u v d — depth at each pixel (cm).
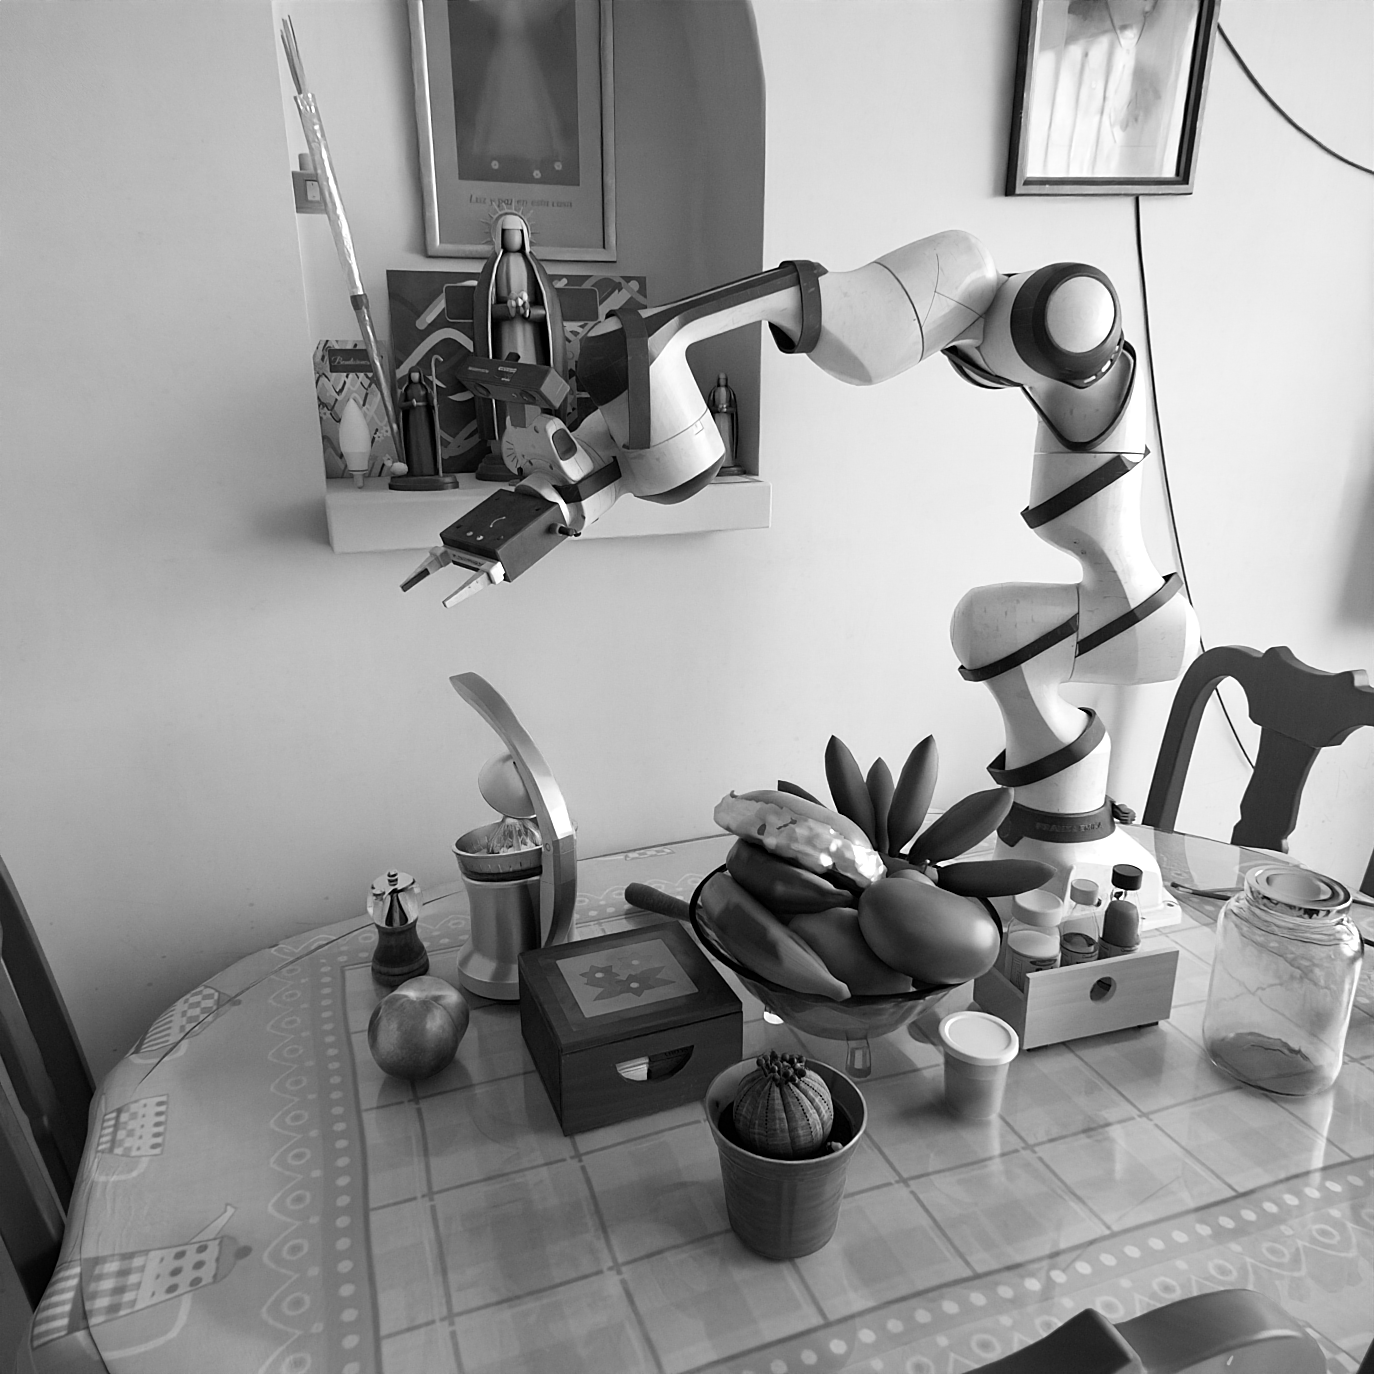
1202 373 158.0
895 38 129.3
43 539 113.8
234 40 107.5
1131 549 113.6
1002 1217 84.2
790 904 94.9
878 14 127.9
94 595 116.9
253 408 116.9
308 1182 88.0
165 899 128.5
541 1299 77.1
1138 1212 84.9
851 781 107.5
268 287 114.3
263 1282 78.9
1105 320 103.0
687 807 149.2
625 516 127.1
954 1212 84.7
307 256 132.2
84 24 103.4
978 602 118.6
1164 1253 81.2
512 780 105.2
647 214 144.6
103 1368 72.6
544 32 133.2
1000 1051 91.1
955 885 103.8
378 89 130.2
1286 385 163.7
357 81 129.2
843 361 106.1
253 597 122.3
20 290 107.3
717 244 143.7
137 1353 73.4
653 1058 96.7
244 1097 97.9
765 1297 77.2
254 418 117.2
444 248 136.1
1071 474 112.6
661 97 141.1
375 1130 93.6
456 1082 99.5
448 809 137.4
